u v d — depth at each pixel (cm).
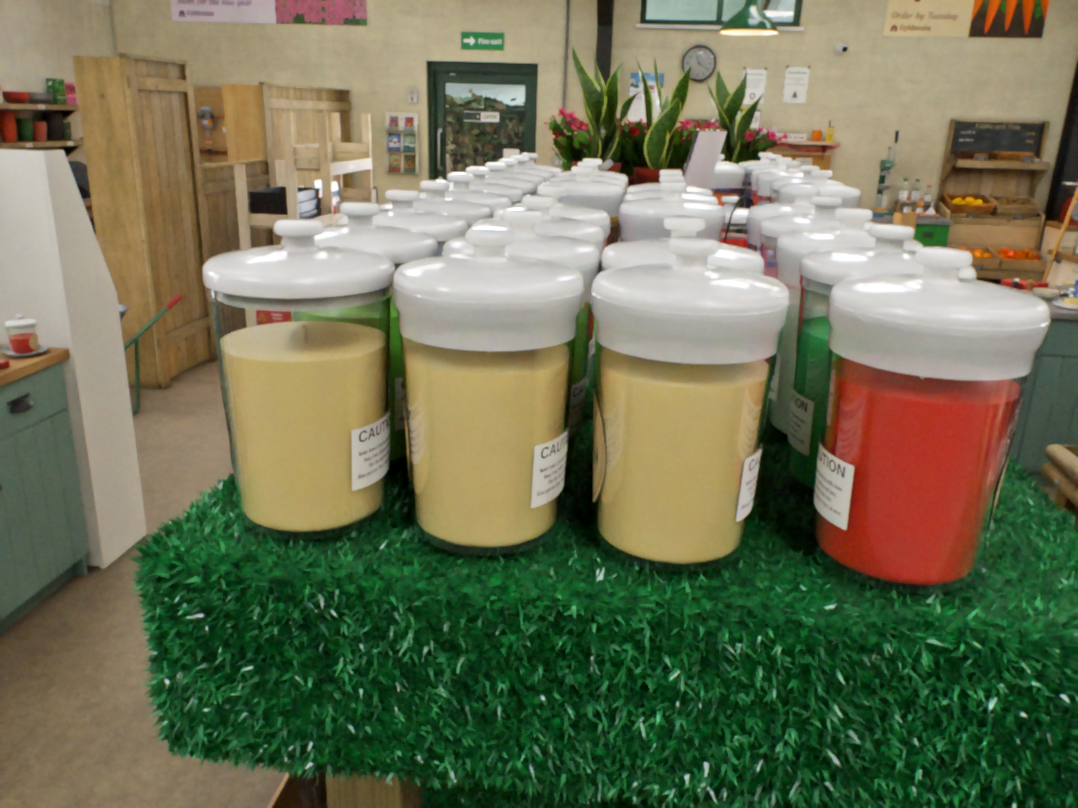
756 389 43.3
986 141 773.8
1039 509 55.9
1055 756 44.1
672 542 44.9
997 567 48.2
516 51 799.8
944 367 39.9
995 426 41.5
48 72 753.4
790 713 45.2
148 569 47.2
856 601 44.5
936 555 43.5
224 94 651.4
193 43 833.1
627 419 43.8
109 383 322.8
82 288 303.6
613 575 46.1
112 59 475.5
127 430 336.3
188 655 48.7
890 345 40.7
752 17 553.3
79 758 233.4
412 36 806.9
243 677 49.0
